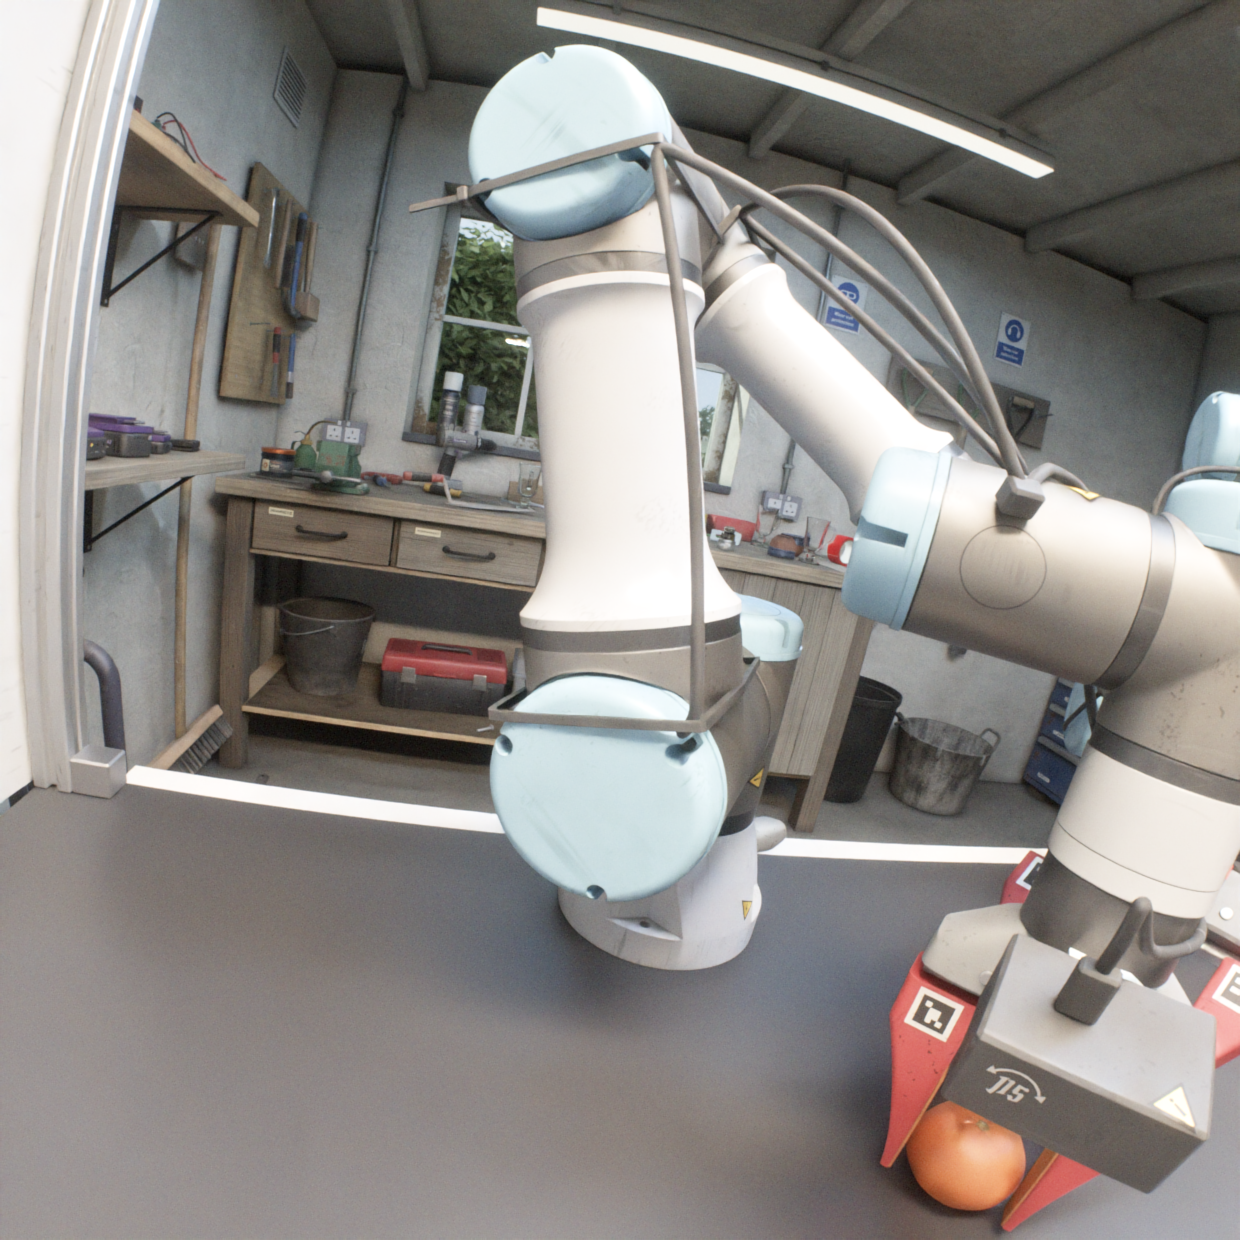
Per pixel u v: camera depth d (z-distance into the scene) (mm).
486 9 1708
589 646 256
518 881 453
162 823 427
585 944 403
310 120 1965
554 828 265
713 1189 255
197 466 1163
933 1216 246
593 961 389
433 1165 246
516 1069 304
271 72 1586
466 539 1979
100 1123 222
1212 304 2512
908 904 497
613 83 212
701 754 245
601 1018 346
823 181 2343
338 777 2182
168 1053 265
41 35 276
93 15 297
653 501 259
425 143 2168
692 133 2252
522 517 1987
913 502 211
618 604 255
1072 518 198
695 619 228
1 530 370
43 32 276
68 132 317
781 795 2647
